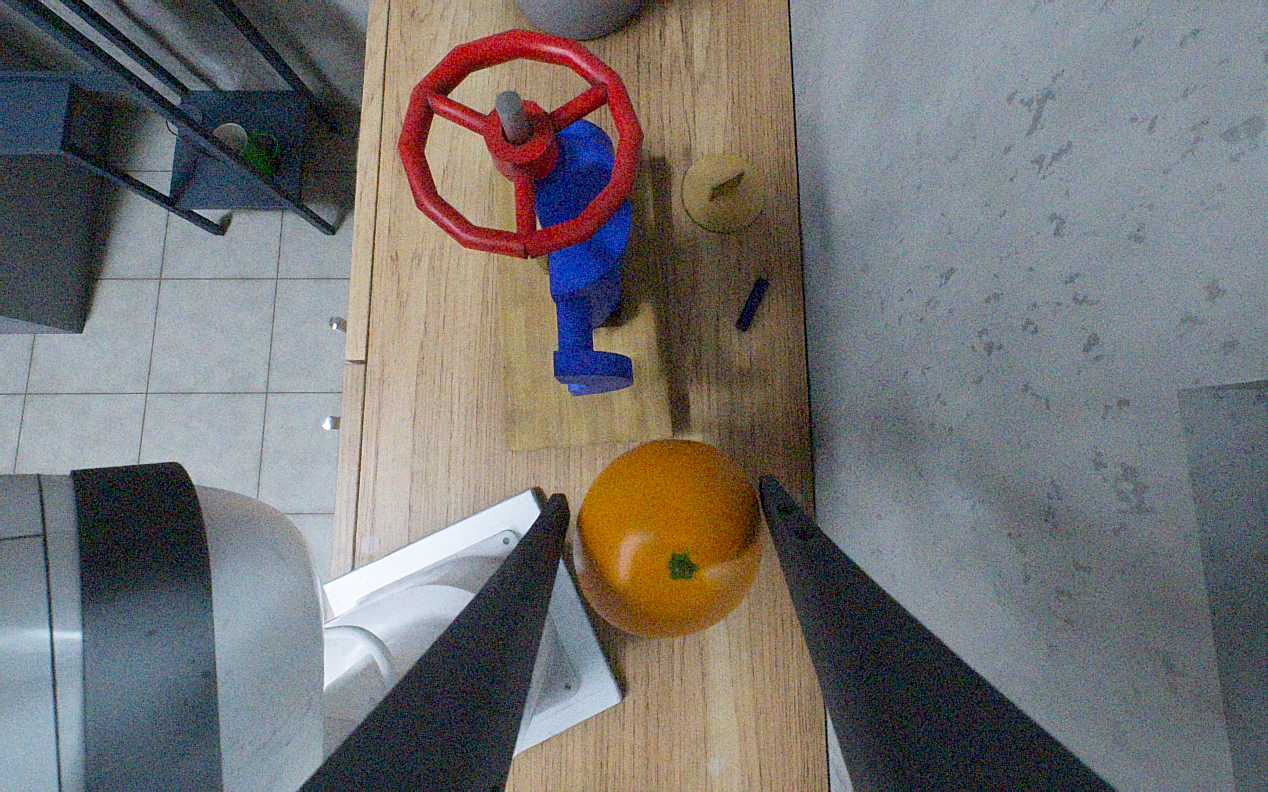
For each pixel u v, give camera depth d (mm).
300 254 1217
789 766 345
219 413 1165
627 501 105
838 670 68
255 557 111
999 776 52
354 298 386
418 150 185
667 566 99
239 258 1214
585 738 346
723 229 391
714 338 383
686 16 419
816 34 366
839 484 330
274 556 116
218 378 1175
